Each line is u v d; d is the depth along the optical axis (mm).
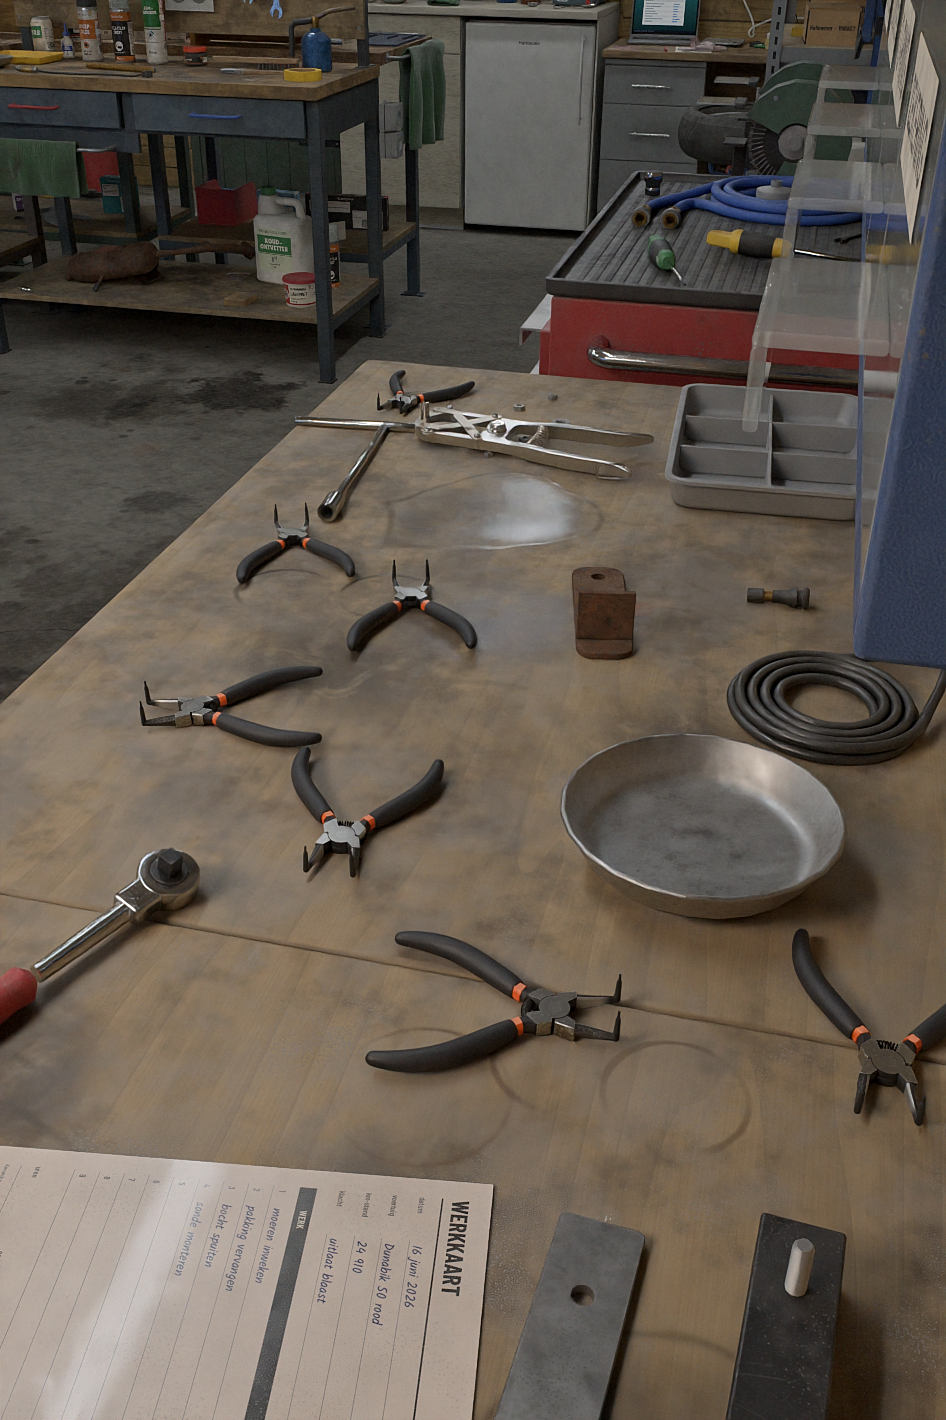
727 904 669
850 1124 588
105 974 663
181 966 669
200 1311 506
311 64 4018
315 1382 483
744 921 702
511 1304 512
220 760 825
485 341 4620
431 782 789
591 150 5752
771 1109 595
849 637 969
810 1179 563
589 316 1539
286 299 4227
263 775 812
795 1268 475
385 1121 587
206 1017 639
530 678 915
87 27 4155
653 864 725
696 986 661
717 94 5951
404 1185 556
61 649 942
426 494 1187
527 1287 518
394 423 1317
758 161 2162
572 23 5565
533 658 938
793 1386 453
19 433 3808
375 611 970
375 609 973
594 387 1445
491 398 1410
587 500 1180
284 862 740
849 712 881
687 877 715
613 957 678
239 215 4899
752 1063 618
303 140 3860
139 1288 514
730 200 1869
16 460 3632
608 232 1787
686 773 791
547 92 5662
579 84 5577
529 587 1033
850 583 1045
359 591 1024
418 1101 596
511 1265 526
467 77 5708
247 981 660
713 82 5884
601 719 871
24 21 4312
